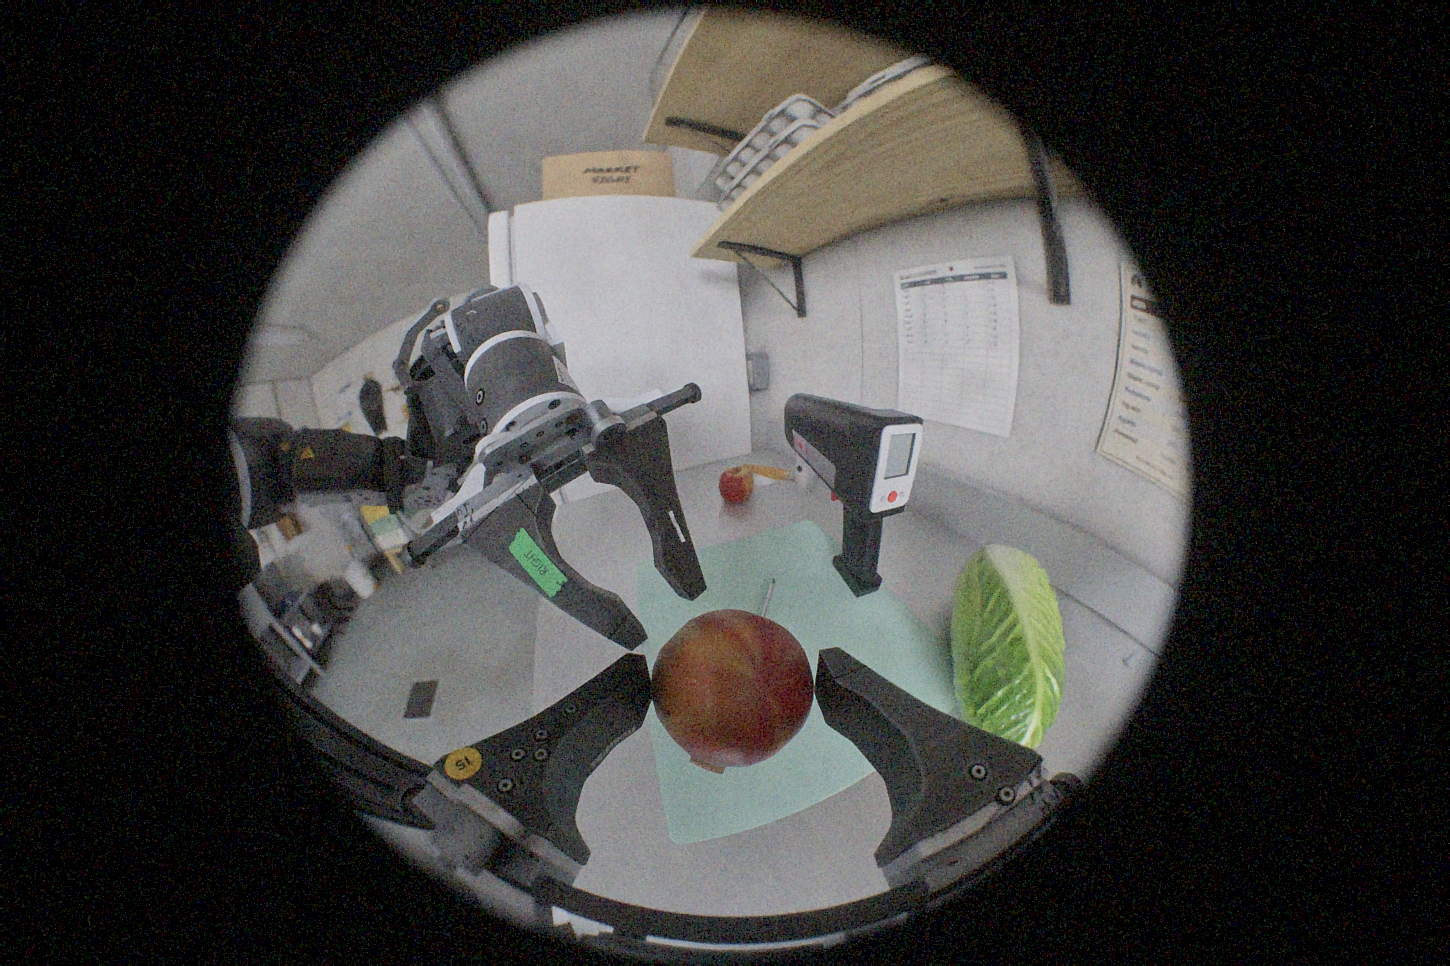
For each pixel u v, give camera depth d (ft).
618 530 1.454
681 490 1.864
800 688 0.253
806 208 0.776
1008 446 0.700
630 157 1.075
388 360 3.787
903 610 0.715
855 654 0.624
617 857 0.172
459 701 2.046
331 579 2.509
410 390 0.343
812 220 0.881
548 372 0.313
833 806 0.259
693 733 0.208
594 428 0.317
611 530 1.460
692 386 0.465
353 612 2.712
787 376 2.035
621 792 0.332
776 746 0.199
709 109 0.551
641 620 0.861
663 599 0.952
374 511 3.792
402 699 1.599
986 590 0.411
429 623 3.279
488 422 0.272
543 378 0.301
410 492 0.508
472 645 3.069
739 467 1.623
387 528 4.137
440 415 0.391
